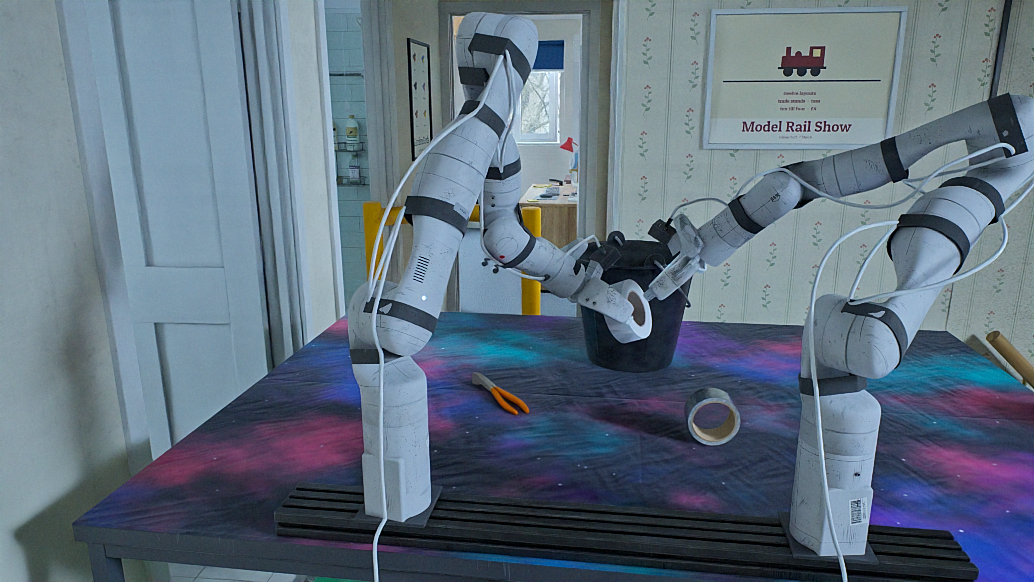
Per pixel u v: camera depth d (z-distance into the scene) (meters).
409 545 1.005
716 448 1.293
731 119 2.073
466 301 5.478
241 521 1.072
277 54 2.040
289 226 2.169
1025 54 1.948
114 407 1.371
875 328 0.823
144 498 1.135
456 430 1.367
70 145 1.239
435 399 1.510
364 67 3.129
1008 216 2.060
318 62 2.329
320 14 2.304
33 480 1.174
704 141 2.086
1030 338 2.142
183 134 2.091
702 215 2.155
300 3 2.182
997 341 2.071
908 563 0.906
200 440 1.330
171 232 2.171
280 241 2.171
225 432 1.362
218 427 1.383
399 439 0.966
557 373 1.653
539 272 1.237
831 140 2.059
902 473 1.204
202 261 2.188
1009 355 2.079
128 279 2.206
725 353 1.781
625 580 0.956
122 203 2.144
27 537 1.165
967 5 1.936
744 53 2.024
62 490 1.240
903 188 2.074
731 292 2.206
